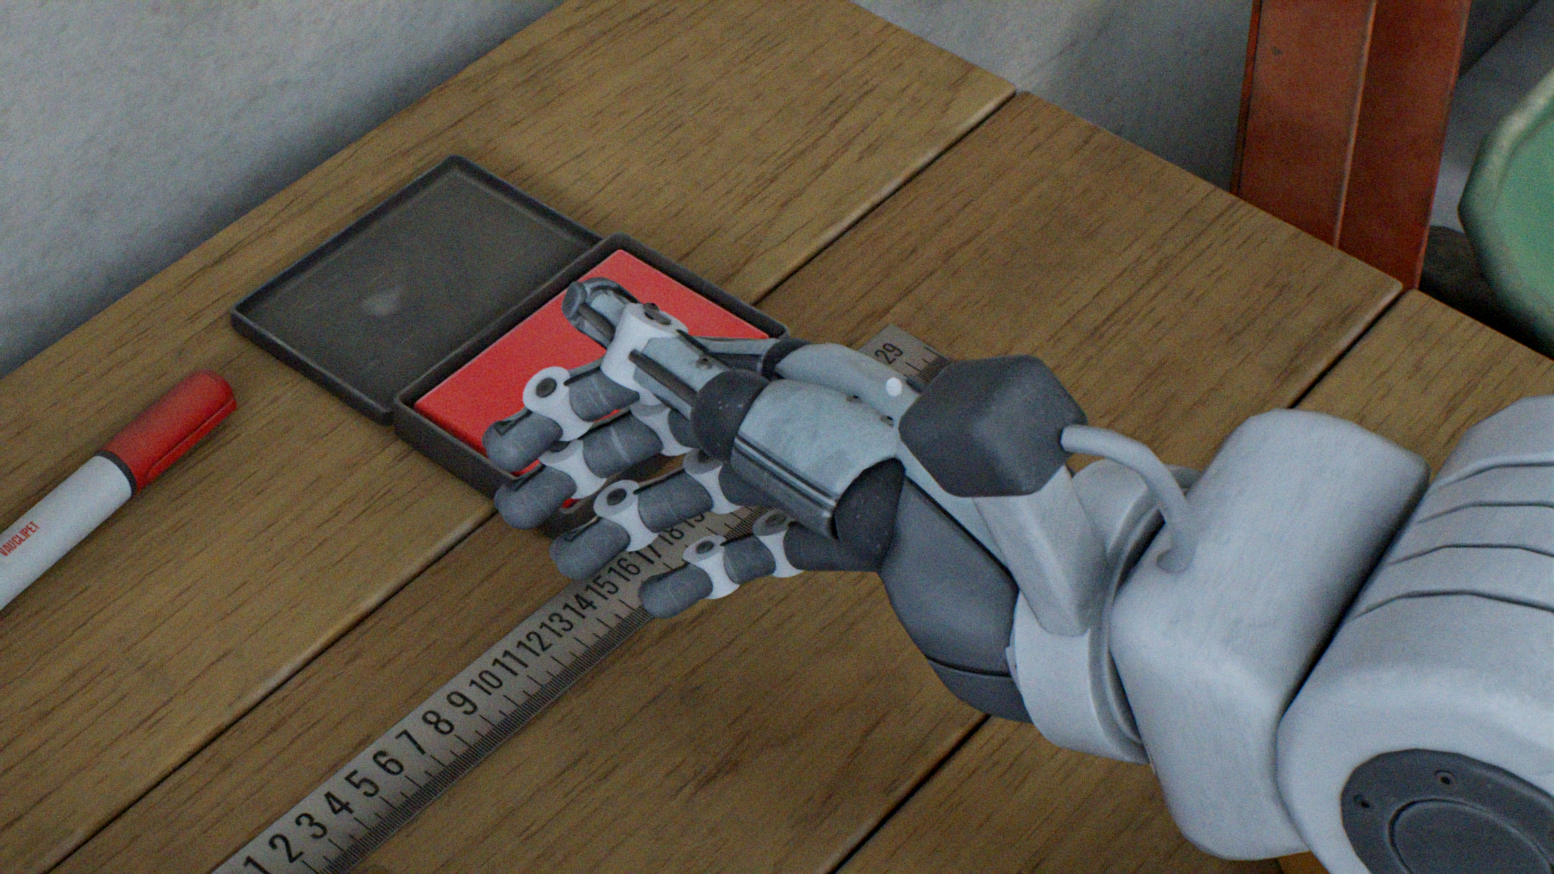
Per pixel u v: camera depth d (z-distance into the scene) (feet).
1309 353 2.725
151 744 2.385
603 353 2.665
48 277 3.019
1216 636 1.100
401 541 2.553
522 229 2.852
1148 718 1.143
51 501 2.518
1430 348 2.729
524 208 2.873
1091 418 2.661
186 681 2.435
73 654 2.459
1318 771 1.069
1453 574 1.033
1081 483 1.209
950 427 1.015
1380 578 1.076
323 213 2.889
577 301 1.411
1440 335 2.743
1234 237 2.851
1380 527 1.130
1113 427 2.652
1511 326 4.908
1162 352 2.727
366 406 2.652
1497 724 0.980
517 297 2.777
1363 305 2.775
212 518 2.576
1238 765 1.118
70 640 2.471
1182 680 1.104
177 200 3.127
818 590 2.505
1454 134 7.208
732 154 2.953
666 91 3.032
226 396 2.630
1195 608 1.109
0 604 2.467
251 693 2.426
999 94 3.026
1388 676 1.012
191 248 3.200
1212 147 5.984
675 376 1.354
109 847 2.307
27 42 2.780
